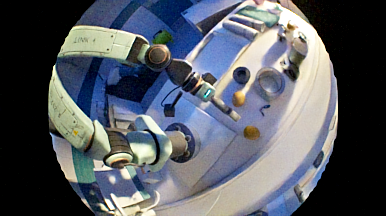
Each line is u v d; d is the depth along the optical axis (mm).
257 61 329
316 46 122
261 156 224
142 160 205
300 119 161
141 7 1295
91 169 522
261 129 294
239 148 321
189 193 376
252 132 273
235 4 465
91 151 103
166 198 435
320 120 69
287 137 177
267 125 285
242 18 326
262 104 305
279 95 253
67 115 60
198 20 606
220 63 408
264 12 286
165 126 496
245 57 357
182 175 402
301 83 223
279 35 244
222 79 397
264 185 110
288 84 256
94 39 67
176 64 166
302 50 154
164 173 469
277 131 261
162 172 477
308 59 192
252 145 300
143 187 521
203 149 378
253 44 342
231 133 337
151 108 594
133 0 1017
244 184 175
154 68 158
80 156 495
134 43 130
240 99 311
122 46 115
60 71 515
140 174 581
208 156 362
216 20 610
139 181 544
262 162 205
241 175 239
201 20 590
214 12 543
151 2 1195
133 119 1578
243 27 320
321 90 92
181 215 189
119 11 1043
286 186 61
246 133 286
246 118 328
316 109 97
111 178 403
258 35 330
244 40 332
